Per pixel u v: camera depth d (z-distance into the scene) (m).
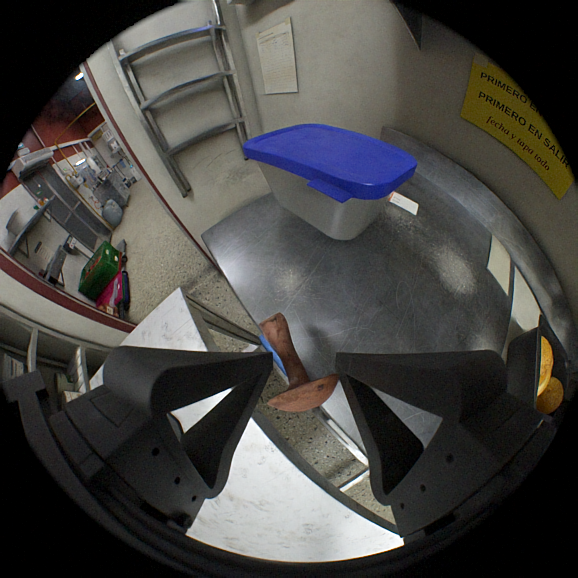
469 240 0.185
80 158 1.021
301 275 0.186
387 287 0.170
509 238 0.146
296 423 0.797
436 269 0.171
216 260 0.209
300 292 0.178
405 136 0.232
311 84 0.276
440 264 0.173
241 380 0.052
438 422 0.096
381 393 0.125
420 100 0.138
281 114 0.466
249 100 0.459
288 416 0.821
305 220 0.222
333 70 0.197
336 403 0.128
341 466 0.626
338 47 0.119
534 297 0.107
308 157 0.113
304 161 0.110
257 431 0.187
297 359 0.083
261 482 0.143
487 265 0.159
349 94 0.243
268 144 0.147
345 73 0.189
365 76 0.169
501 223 0.152
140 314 1.212
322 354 0.149
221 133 0.536
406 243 0.192
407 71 0.096
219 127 0.443
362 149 0.127
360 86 0.203
